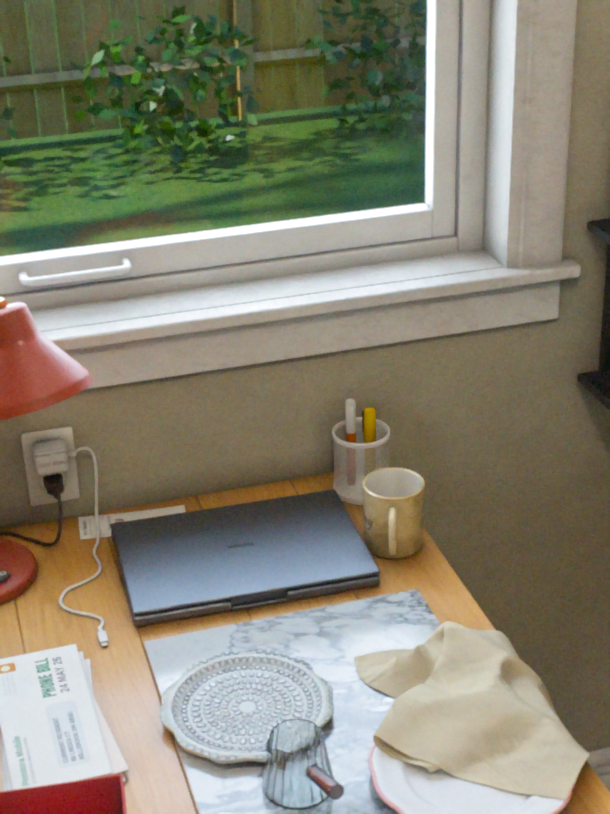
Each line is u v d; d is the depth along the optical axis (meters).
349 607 1.809
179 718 1.614
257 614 1.806
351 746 1.576
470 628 1.767
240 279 2.028
